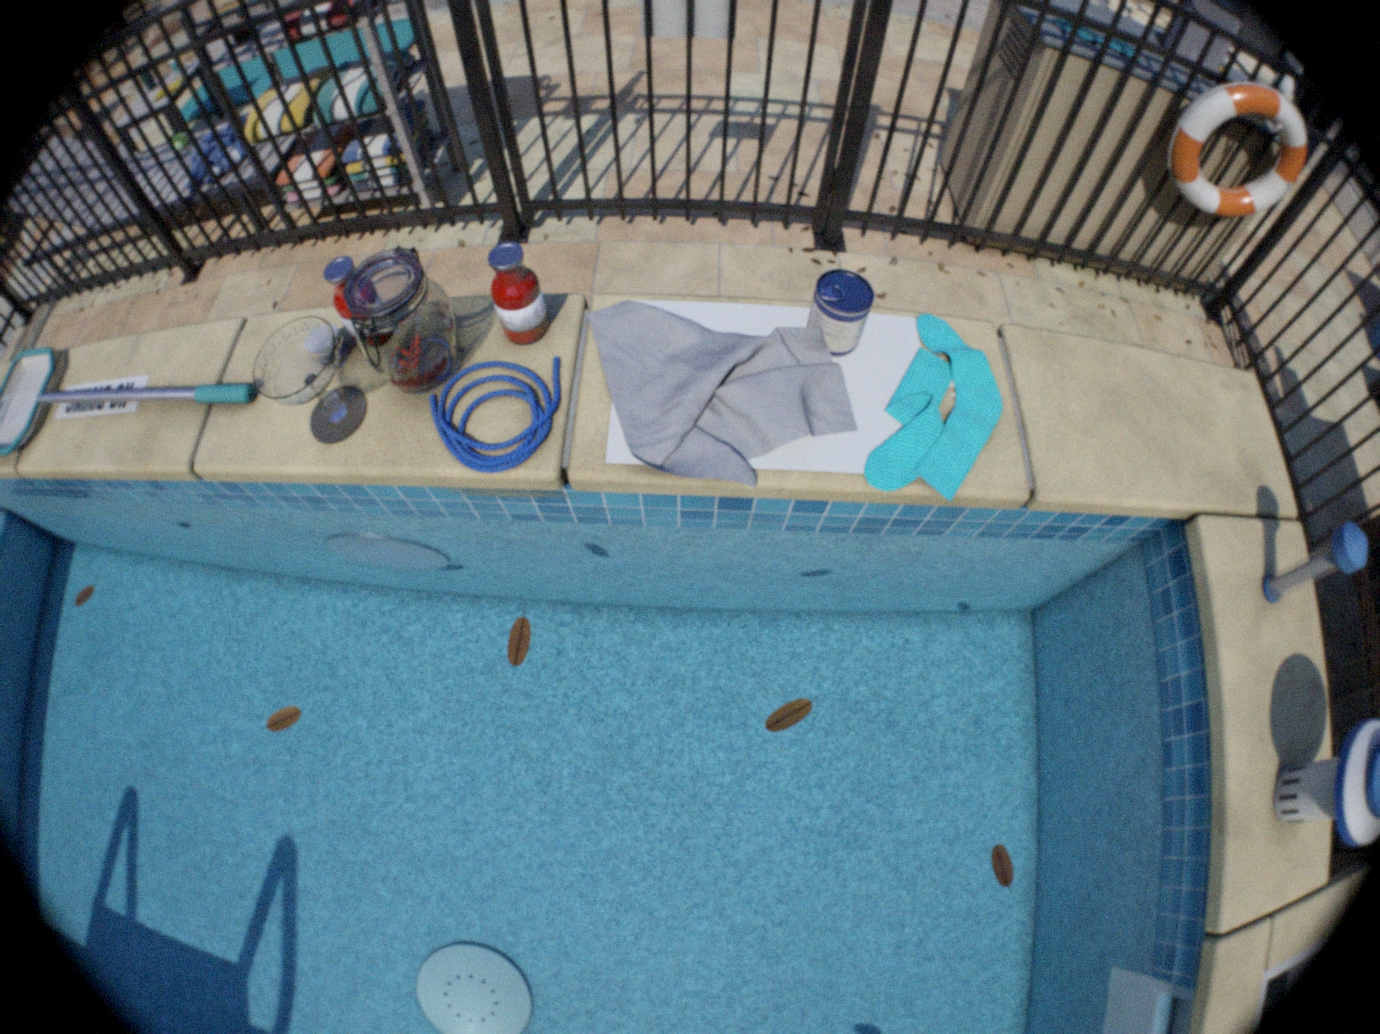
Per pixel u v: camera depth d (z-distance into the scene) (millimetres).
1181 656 850
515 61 2688
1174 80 1334
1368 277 1212
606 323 909
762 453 834
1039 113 1536
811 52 1478
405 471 831
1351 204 2601
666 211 2228
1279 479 844
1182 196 1598
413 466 831
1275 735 684
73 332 2131
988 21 1681
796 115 2483
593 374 882
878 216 2046
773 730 831
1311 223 1442
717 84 2571
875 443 845
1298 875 592
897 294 2099
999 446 850
